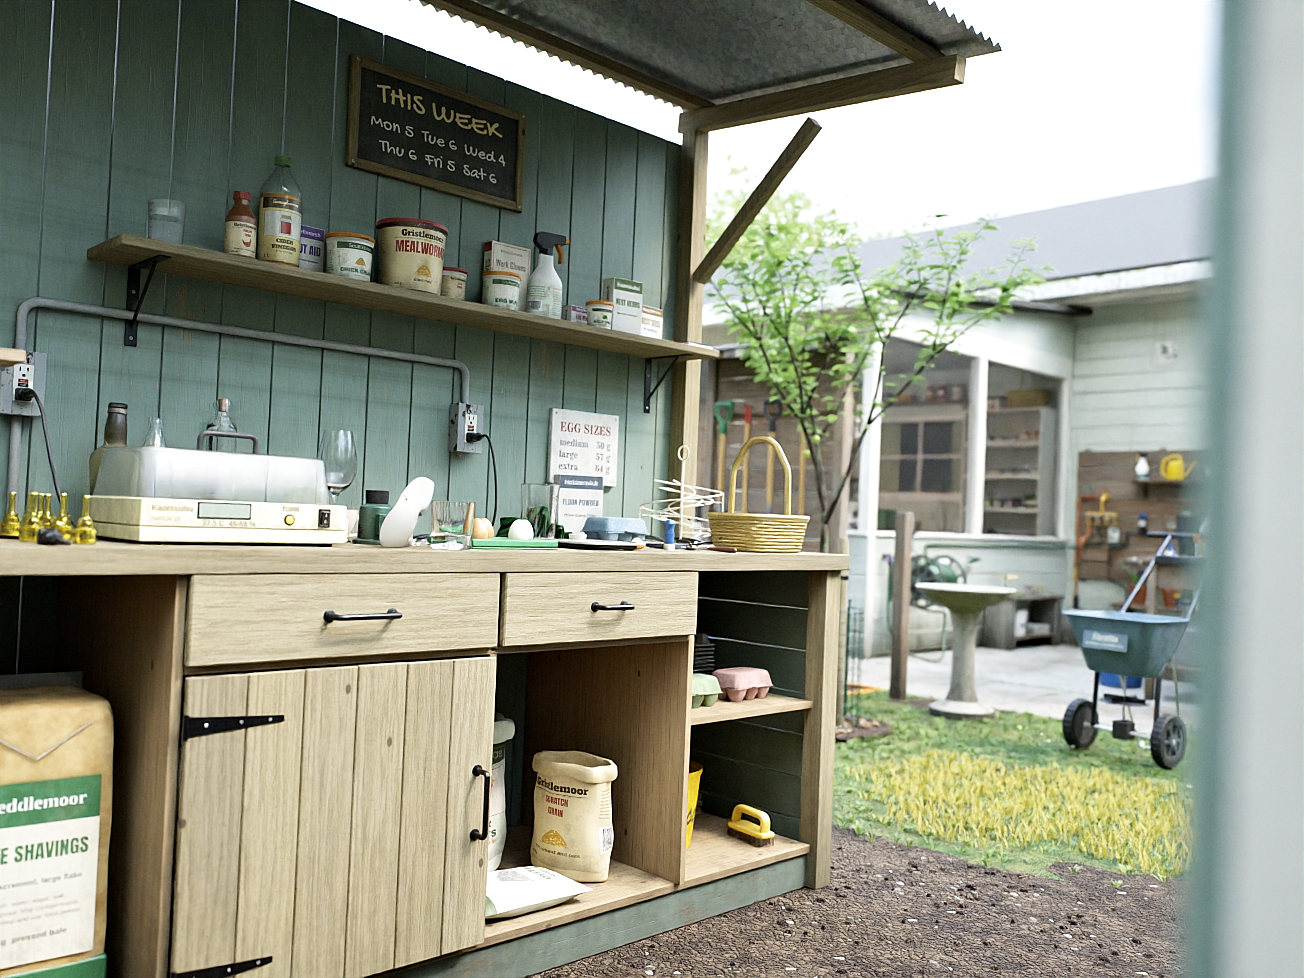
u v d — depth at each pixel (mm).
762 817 2810
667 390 3283
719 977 2267
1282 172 309
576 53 2925
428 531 2718
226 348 2365
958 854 3194
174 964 1696
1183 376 9197
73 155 2153
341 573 1885
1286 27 310
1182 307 9229
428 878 2008
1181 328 9227
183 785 1702
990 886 2917
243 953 1770
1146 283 8956
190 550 1703
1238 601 324
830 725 2865
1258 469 310
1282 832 301
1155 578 6353
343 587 1885
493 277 2674
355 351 2555
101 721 1748
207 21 2330
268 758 1796
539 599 2178
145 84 2245
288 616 1817
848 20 2507
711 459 7072
